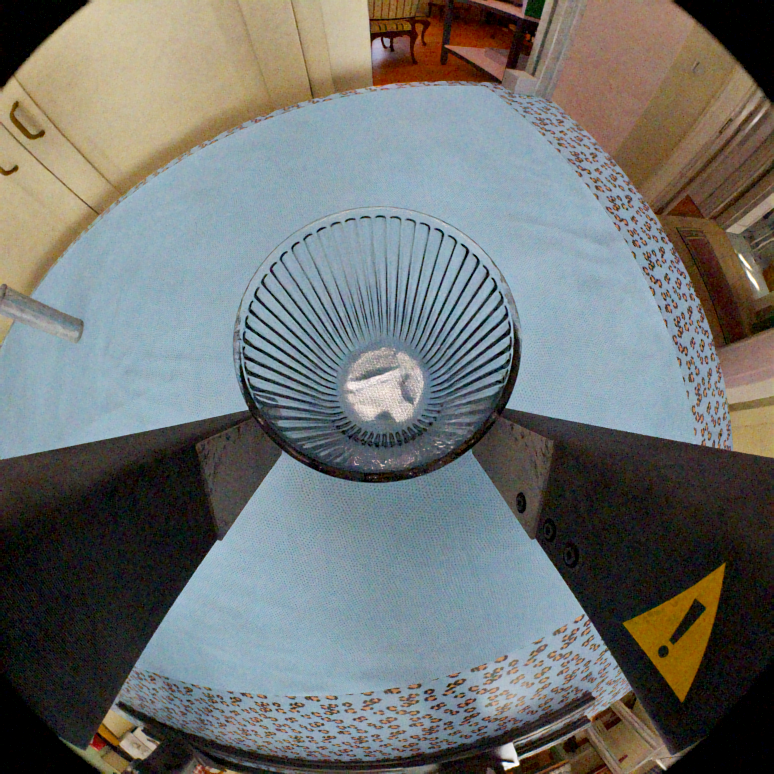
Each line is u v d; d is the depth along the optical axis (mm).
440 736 139
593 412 190
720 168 644
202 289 213
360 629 170
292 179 228
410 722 147
